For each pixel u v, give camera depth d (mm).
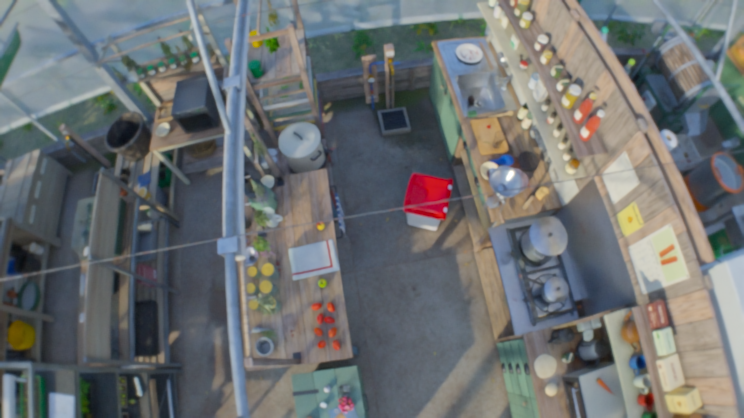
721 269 1389
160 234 3385
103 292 2302
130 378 2551
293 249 2643
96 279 2250
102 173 2497
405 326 3275
